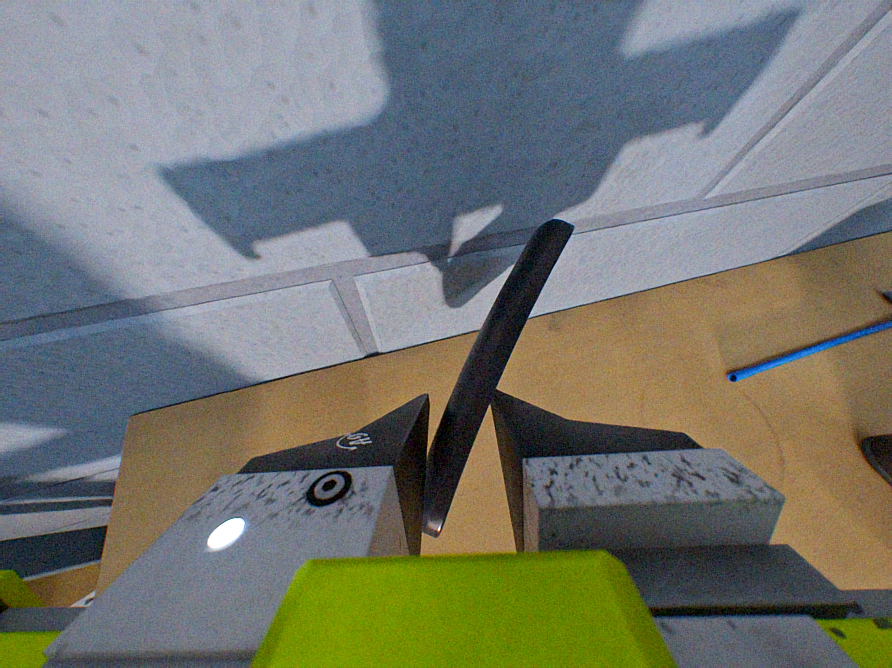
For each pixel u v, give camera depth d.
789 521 0.190
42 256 0.093
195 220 0.097
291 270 0.128
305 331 0.174
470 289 0.186
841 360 0.251
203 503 0.052
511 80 0.088
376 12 0.067
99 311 0.122
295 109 0.079
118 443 0.235
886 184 0.229
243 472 0.063
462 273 0.168
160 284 0.115
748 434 0.216
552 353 0.238
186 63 0.066
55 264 0.096
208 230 0.101
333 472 0.056
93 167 0.077
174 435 0.193
